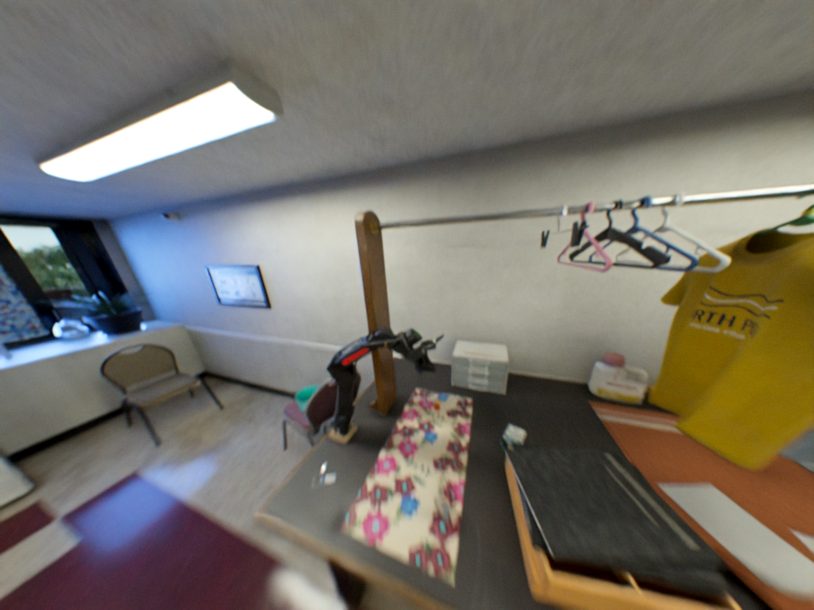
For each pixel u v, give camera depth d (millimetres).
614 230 530
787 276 429
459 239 1168
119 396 2080
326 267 1529
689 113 766
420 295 1360
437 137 885
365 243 731
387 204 1233
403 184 1167
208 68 529
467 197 1087
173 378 1988
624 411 968
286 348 2002
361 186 1247
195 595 950
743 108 725
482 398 1090
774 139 725
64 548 1123
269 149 935
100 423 1983
